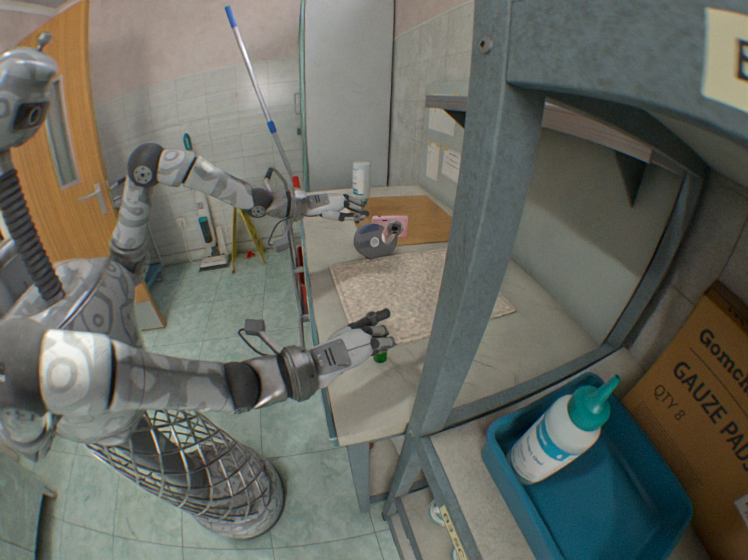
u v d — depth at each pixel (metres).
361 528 0.801
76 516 0.477
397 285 0.588
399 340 0.464
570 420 0.177
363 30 1.079
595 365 0.365
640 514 0.161
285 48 1.506
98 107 1.176
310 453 1.051
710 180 0.194
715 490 0.105
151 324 1.509
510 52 0.084
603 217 0.407
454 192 0.933
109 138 1.372
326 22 1.007
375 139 1.490
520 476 0.224
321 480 0.956
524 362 0.429
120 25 0.858
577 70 0.059
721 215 0.189
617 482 0.205
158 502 0.722
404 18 0.979
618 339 0.384
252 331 0.324
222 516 0.582
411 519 0.476
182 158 0.328
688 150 0.155
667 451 0.195
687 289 0.267
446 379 0.223
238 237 2.311
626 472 0.212
